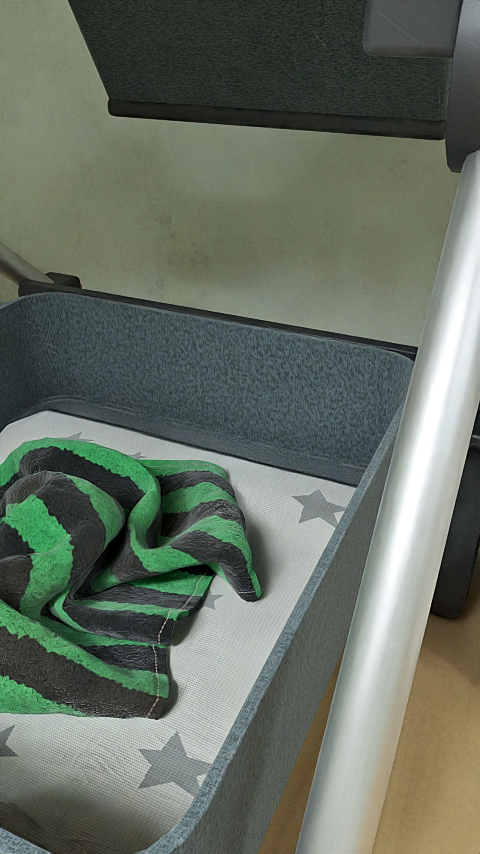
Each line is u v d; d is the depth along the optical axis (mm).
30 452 525
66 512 452
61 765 387
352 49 548
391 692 231
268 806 352
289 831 518
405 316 863
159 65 627
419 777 553
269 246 892
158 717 405
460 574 608
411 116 581
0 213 1039
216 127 848
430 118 577
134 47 619
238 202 881
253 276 921
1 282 1101
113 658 435
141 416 709
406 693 236
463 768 560
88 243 1001
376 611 235
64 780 380
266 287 921
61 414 707
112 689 401
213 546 471
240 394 650
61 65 891
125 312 659
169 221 933
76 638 452
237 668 442
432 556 235
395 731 233
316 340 593
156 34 600
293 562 527
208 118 651
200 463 593
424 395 240
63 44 877
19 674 400
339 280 876
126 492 532
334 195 829
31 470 514
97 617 443
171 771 384
